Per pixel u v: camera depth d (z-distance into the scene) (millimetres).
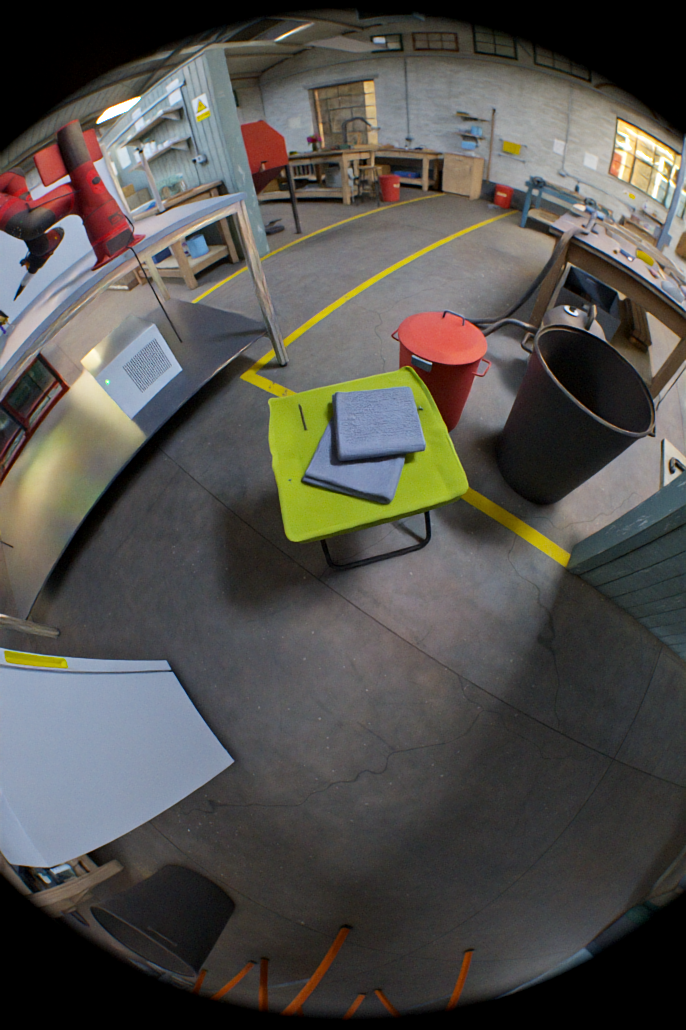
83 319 2404
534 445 877
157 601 1067
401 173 3242
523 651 915
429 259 1952
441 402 1058
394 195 2816
